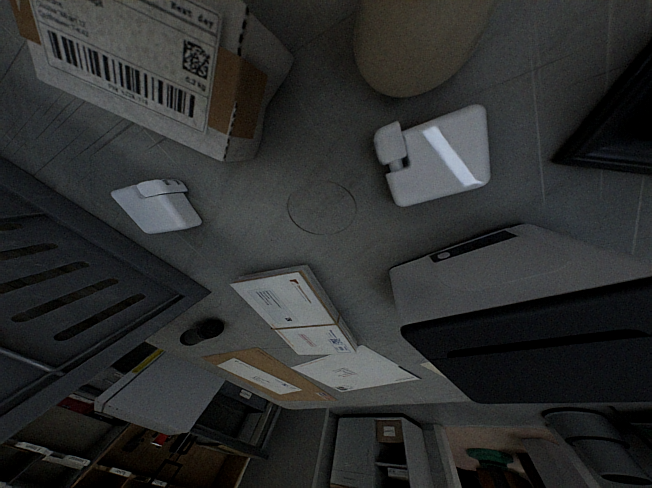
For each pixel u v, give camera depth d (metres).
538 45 0.115
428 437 2.303
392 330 0.297
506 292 0.118
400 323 0.142
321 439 1.688
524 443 2.135
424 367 0.342
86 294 0.278
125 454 1.442
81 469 1.143
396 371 0.364
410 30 0.082
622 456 1.366
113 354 0.202
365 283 0.251
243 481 1.739
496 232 0.174
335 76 0.139
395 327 0.292
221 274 0.292
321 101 0.149
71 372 0.177
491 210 0.173
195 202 0.224
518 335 0.113
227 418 1.984
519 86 0.126
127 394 0.877
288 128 0.163
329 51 0.132
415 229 0.196
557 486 1.798
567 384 0.131
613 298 0.089
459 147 0.127
